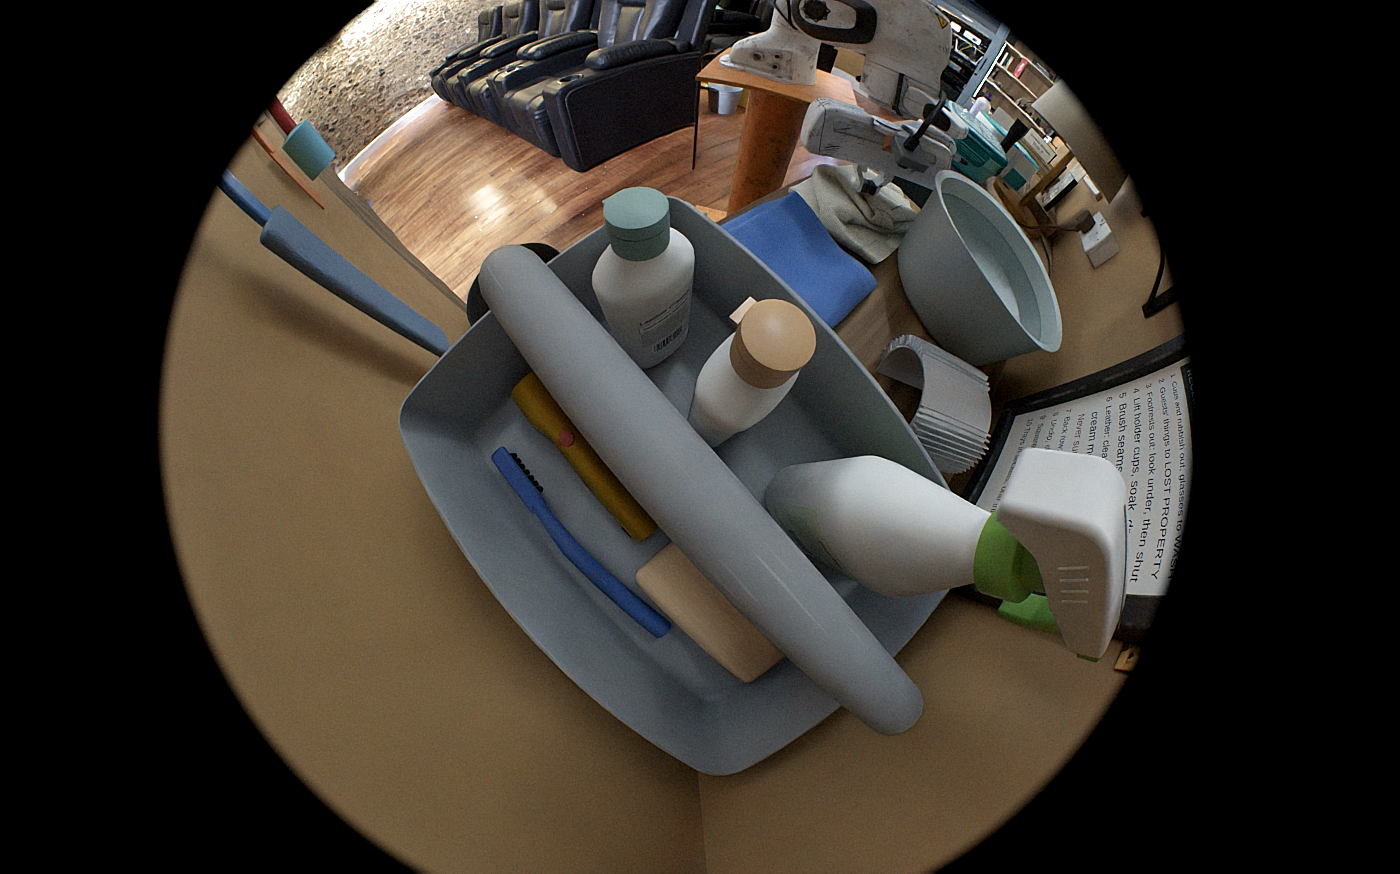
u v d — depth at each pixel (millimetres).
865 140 226
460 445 243
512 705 133
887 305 308
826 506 152
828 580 259
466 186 1284
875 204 297
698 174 1264
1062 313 211
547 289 77
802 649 63
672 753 139
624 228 128
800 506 187
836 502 145
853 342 299
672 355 290
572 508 268
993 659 94
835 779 102
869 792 74
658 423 71
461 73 940
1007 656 85
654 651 248
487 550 179
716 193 1241
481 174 1298
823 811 79
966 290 211
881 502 122
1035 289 215
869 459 148
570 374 72
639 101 1009
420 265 640
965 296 217
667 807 118
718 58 403
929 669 136
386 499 169
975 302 208
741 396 149
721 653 207
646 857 59
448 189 1288
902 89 133
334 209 233
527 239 1197
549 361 73
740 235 288
